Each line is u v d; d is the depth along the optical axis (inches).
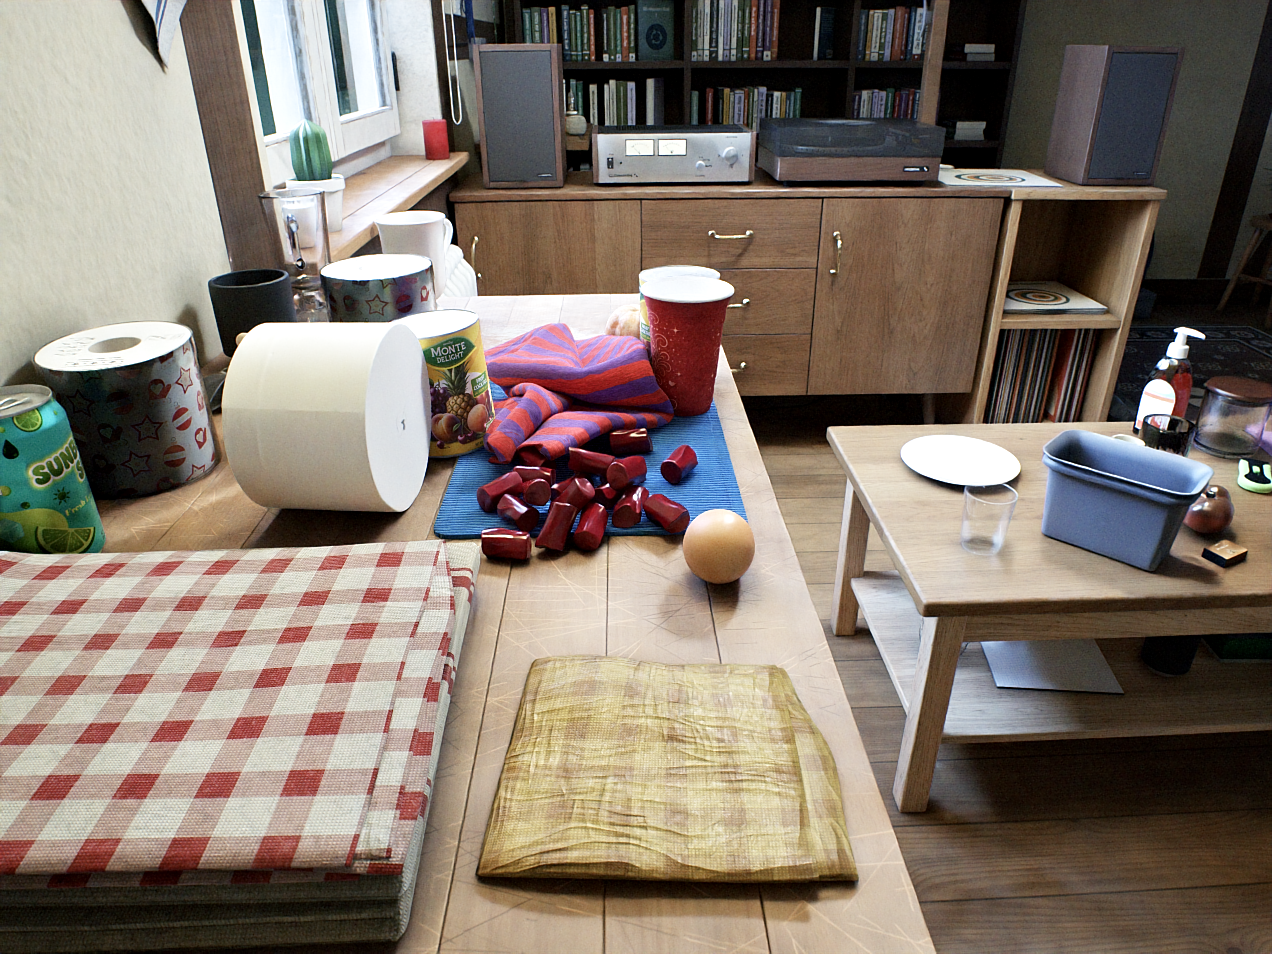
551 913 13.03
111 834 12.27
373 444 21.74
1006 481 55.95
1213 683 56.76
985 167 141.11
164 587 18.15
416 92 84.03
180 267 33.88
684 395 29.52
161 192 32.44
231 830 12.38
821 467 99.73
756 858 13.51
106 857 11.92
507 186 88.98
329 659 15.88
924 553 49.55
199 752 13.79
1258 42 140.06
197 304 35.26
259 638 16.56
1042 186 89.72
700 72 140.24
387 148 85.16
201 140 35.66
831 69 140.50
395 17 80.90
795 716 16.47
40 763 13.53
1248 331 145.50
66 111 26.60
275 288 33.92
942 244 90.80
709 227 89.39
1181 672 56.53
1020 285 106.13
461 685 17.75
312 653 16.06
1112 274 97.00
